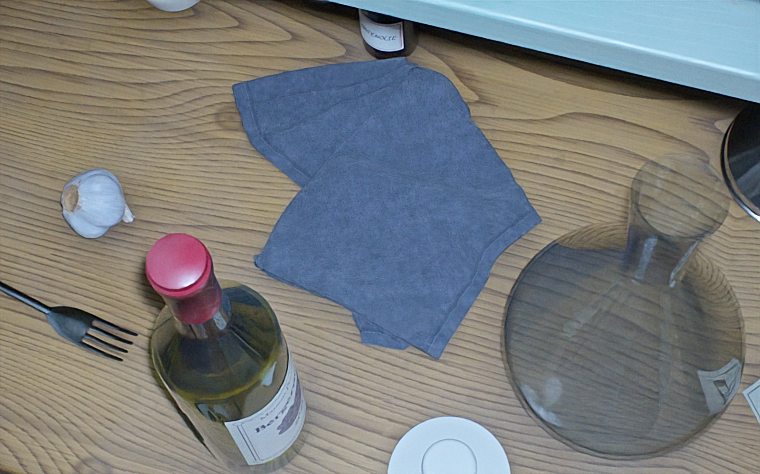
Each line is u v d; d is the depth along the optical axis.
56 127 0.989
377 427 0.887
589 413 0.887
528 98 0.986
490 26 0.579
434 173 0.949
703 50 0.560
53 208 0.961
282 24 1.020
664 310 0.915
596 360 0.902
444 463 0.833
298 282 0.913
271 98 0.988
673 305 0.916
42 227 0.955
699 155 0.963
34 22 1.027
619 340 0.907
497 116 0.981
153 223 0.954
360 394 0.897
